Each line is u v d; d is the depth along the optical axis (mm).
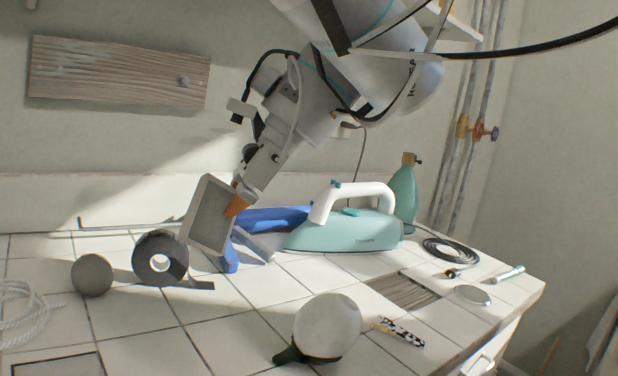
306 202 931
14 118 497
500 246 1572
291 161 887
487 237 1624
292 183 884
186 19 629
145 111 639
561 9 1293
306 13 310
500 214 1574
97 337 374
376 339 484
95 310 418
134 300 461
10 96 483
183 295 501
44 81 496
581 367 1232
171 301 481
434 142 1248
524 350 1448
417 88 370
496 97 1465
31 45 481
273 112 438
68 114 554
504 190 1558
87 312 411
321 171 957
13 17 448
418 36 349
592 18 1193
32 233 553
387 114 326
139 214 671
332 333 377
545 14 1352
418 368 433
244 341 434
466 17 1162
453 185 1432
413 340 481
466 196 1542
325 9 297
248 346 427
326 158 954
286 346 440
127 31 572
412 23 343
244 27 705
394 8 322
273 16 735
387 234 780
